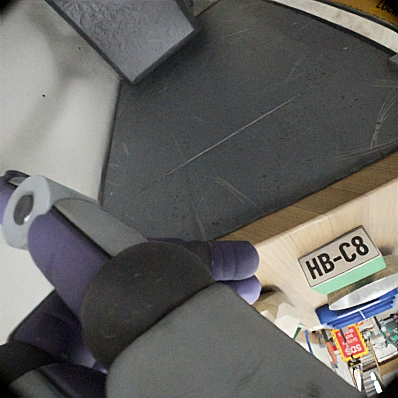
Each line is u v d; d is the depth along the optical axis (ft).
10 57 1.495
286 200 0.850
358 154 0.781
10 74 1.438
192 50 2.189
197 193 1.125
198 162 1.244
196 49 2.145
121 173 1.658
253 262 0.282
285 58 1.302
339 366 9.676
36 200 0.169
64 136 1.676
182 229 1.057
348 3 1.189
